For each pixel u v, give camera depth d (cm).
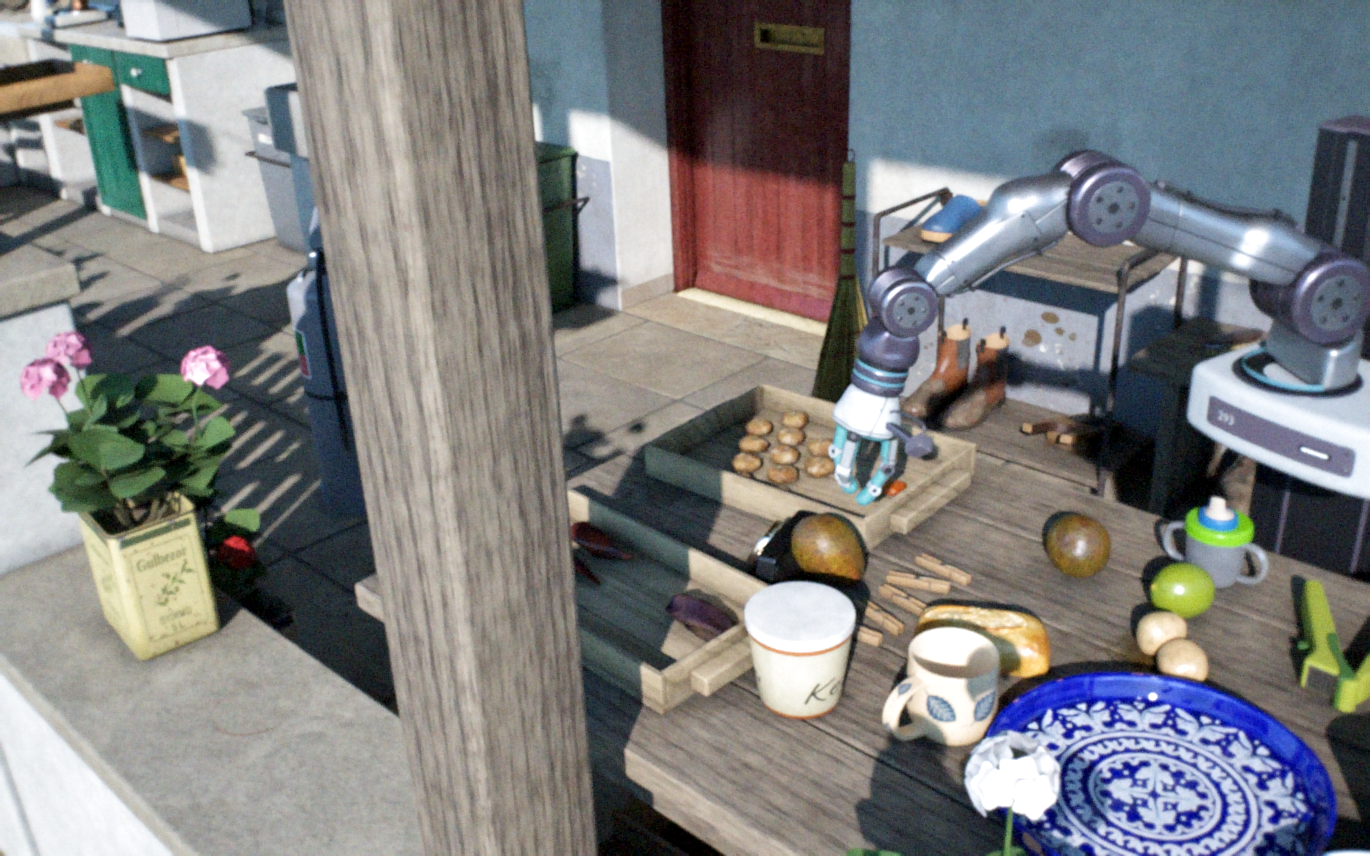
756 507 165.2
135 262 548.2
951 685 119.5
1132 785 115.7
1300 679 130.4
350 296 92.1
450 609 97.3
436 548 95.7
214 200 548.7
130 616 166.4
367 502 101.0
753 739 125.3
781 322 451.6
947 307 368.6
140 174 578.9
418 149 82.9
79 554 196.1
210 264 541.1
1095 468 320.6
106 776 150.8
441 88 83.0
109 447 160.2
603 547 154.3
